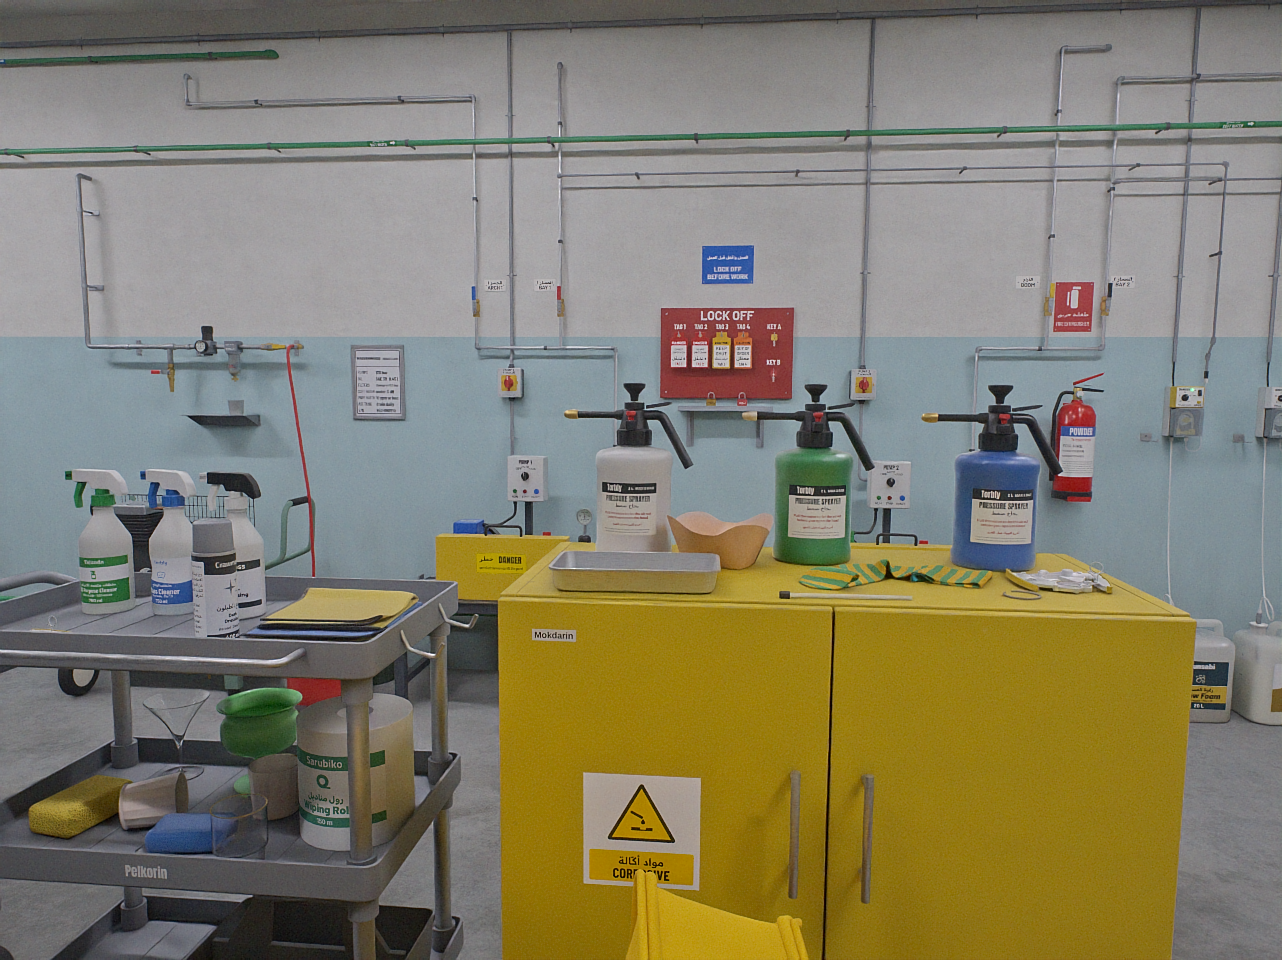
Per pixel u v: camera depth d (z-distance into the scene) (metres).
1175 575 3.653
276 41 3.790
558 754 1.198
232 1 3.720
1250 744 3.193
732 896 1.195
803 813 1.173
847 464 1.412
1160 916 1.140
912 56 3.542
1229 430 3.572
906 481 3.527
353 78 3.774
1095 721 1.122
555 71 3.687
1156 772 1.121
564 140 3.620
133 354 4.006
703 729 1.174
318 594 1.553
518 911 1.229
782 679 1.156
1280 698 3.354
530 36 3.682
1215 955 1.983
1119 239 3.537
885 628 1.136
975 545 1.385
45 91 3.916
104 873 1.339
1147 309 3.555
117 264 3.968
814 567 1.401
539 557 3.374
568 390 3.824
